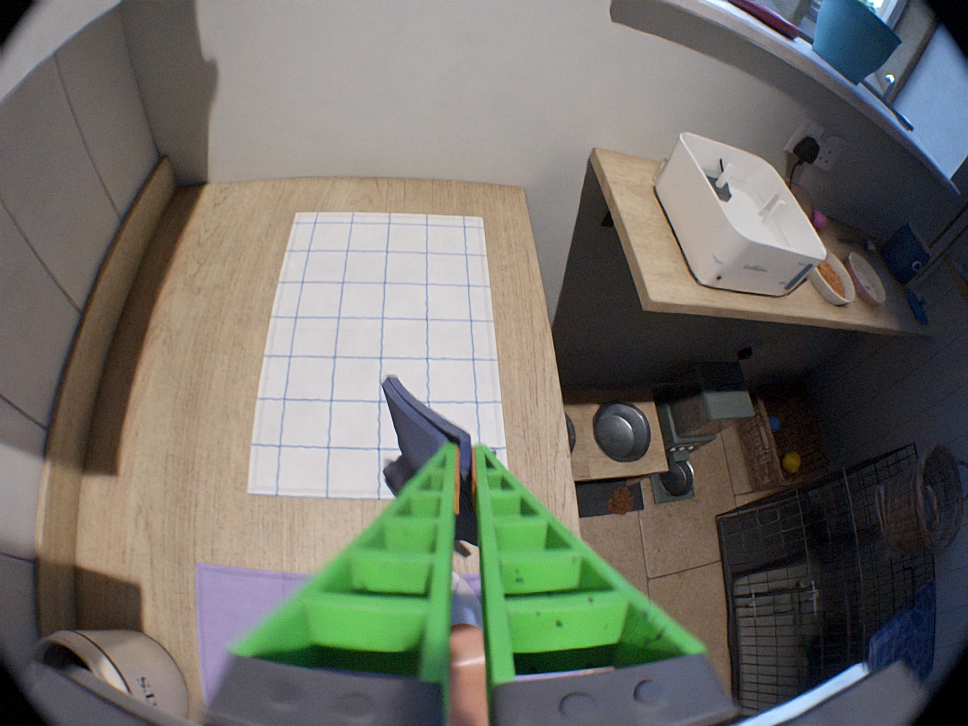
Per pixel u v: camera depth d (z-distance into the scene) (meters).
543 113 0.571
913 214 0.686
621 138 0.611
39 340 0.298
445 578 0.071
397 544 0.094
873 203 0.682
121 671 0.198
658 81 0.512
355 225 0.594
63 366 0.345
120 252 0.445
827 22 0.426
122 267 0.455
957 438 0.777
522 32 0.453
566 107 0.561
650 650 0.055
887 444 1.116
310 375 0.478
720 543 1.346
